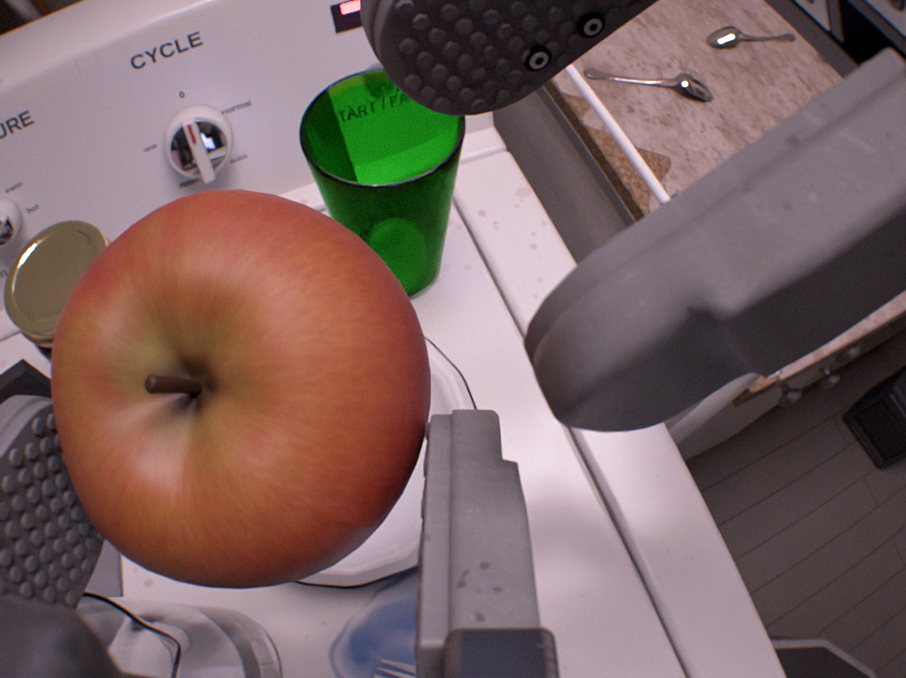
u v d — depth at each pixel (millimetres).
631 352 57
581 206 660
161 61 384
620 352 57
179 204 93
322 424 85
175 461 85
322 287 89
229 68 408
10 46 358
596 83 598
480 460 87
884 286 65
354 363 88
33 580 89
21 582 85
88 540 108
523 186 497
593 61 612
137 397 87
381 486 94
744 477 1333
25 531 88
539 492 397
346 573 332
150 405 88
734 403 500
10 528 83
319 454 85
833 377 854
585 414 66
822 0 73
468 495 81
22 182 389
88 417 84
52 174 397
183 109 412
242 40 399
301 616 361
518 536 75
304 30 412
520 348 438
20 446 89
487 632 62
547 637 61
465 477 84
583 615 366
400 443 96
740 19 665
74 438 85
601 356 58
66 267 310
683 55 626
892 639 1169
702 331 57
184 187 451
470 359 433
